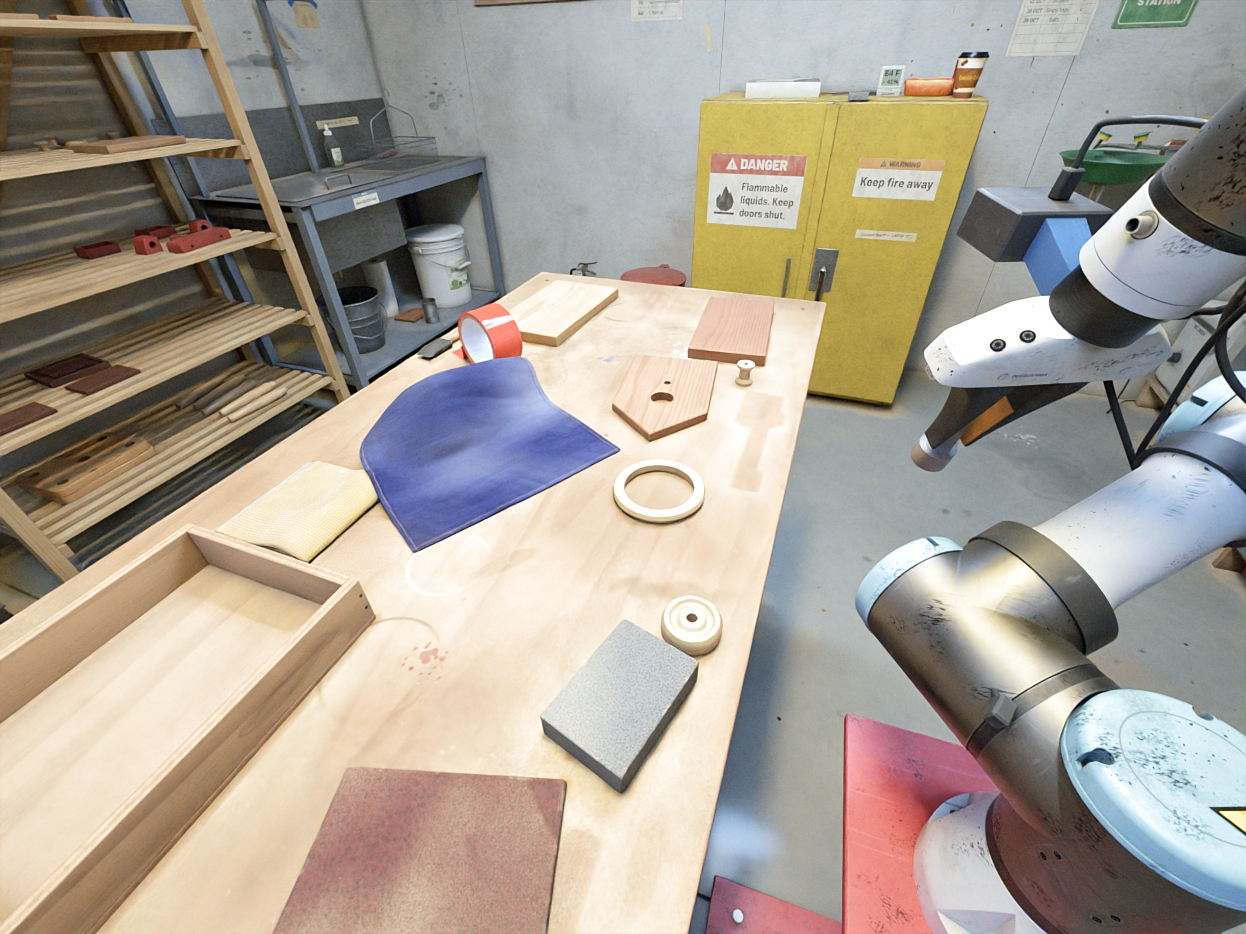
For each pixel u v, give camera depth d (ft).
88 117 5.728
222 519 1.886
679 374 2.582
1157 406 7.498
